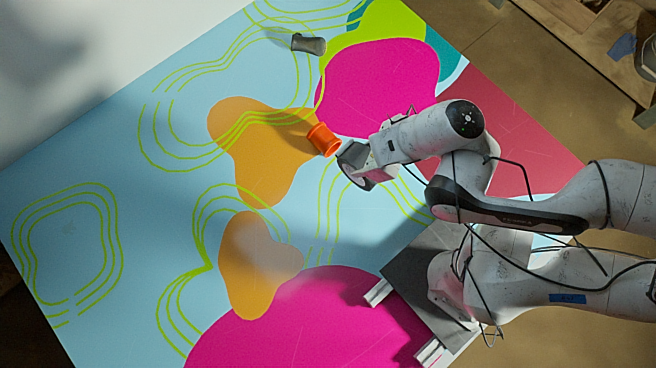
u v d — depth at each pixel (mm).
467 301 800
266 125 1356
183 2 1306
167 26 1335
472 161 713
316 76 1417
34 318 1983
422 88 1402
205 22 1437
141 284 1190
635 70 2288
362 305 1173
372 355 1130
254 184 1290
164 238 1234
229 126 1355
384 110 1375
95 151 1325
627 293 669
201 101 1385
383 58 1441
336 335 1147
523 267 788
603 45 2341
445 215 715
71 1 1053
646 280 657
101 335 1144
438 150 720
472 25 2550
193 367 1119
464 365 1922
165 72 1422
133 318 1160
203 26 1445
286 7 1512
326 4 1517
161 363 1122
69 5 1057
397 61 1437
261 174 1301
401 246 1228
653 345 1947
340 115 1368
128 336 1144
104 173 1301
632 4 2440
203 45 1458
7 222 1248
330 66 1430
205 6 1381
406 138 761
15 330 1964
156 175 1299
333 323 1157
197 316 1162
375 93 1396
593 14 2219
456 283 977
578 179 641
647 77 2247
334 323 1157
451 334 1105
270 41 1463
